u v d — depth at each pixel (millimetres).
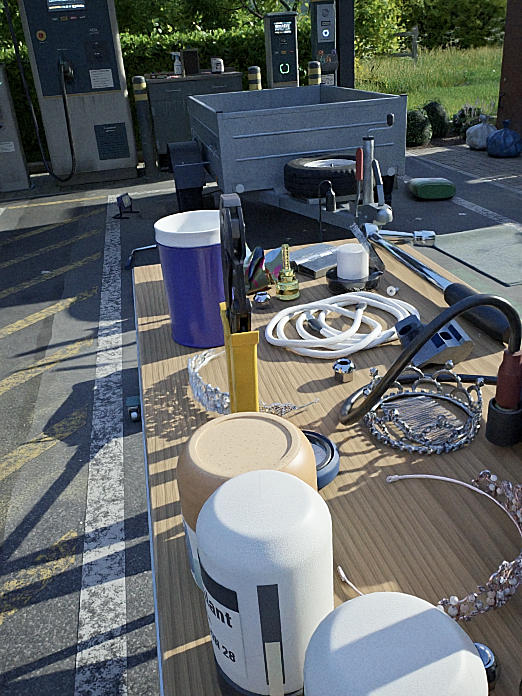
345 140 3346
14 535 1555
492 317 681
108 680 1174
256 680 303
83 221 4483
